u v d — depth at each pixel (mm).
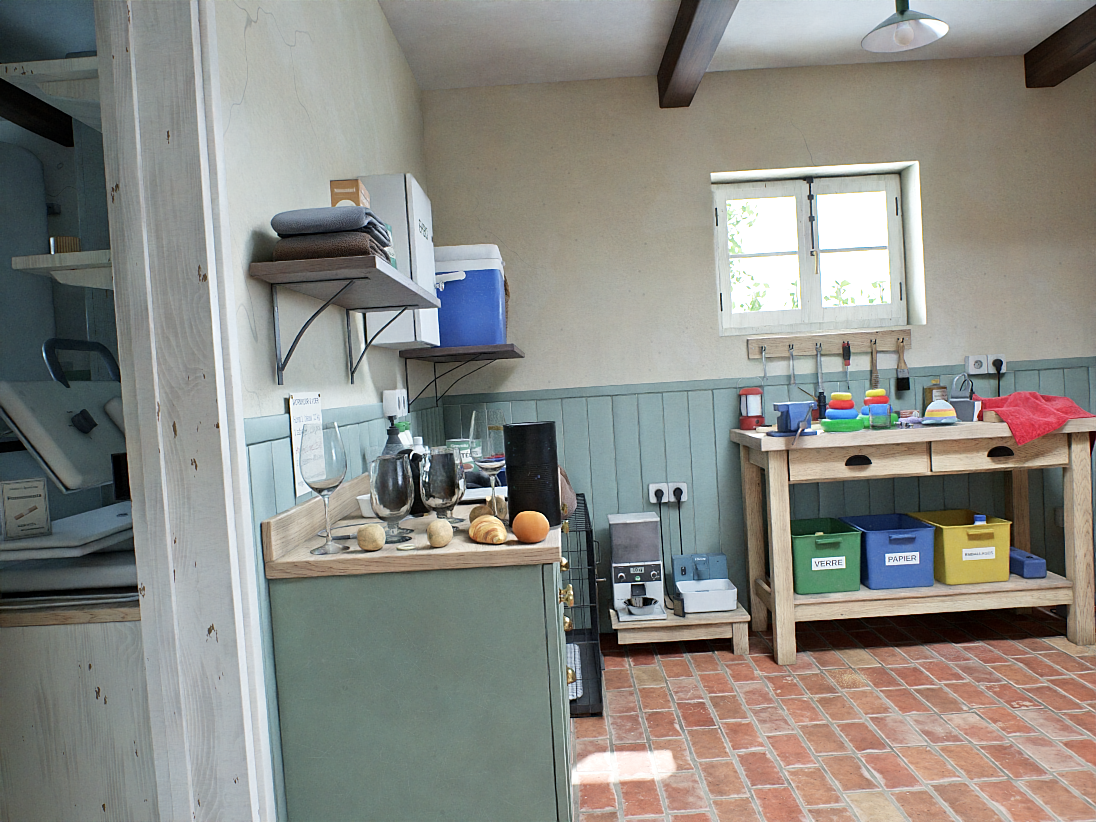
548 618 1469
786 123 3747
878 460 3251
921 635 3522
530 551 1448
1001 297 3771
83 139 2038
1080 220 3753
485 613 1468
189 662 1324
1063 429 3183
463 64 3486
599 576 3833
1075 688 2854
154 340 1301
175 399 1307
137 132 1282
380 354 2571
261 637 1427
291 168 1783
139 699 1450
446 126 3762
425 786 1482
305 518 1642
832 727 2686
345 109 2297
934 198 3754
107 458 1573
